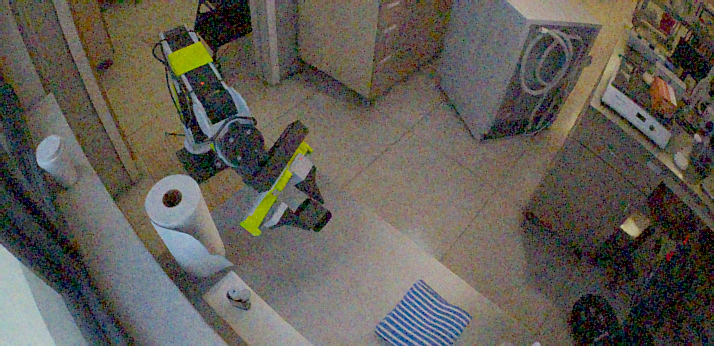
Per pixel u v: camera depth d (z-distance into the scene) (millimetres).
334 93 2438
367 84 2199
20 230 461
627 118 1221
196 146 1028
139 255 726
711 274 1139
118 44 2764
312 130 2246
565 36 1654
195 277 824
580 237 1705
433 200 2013
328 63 2316
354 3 1865
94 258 709
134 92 2403
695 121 1332
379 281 848
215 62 2346
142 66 2573
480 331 785
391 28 1943
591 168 1454
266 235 898
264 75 2445
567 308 1675
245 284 824
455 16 2127
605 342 887
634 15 3730
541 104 2131
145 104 2333
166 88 2426
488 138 2294
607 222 1529
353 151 2171
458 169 2140
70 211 769
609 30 3506
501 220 1961
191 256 727
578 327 1563
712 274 1140
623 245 1891
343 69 2258
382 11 1785
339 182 2047
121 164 1834
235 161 557
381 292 833
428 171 2120
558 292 1727
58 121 937
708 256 1197
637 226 1973
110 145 1707
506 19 1698
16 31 778
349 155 2154
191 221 671
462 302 824
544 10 1641
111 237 742
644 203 1798
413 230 1906
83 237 734
